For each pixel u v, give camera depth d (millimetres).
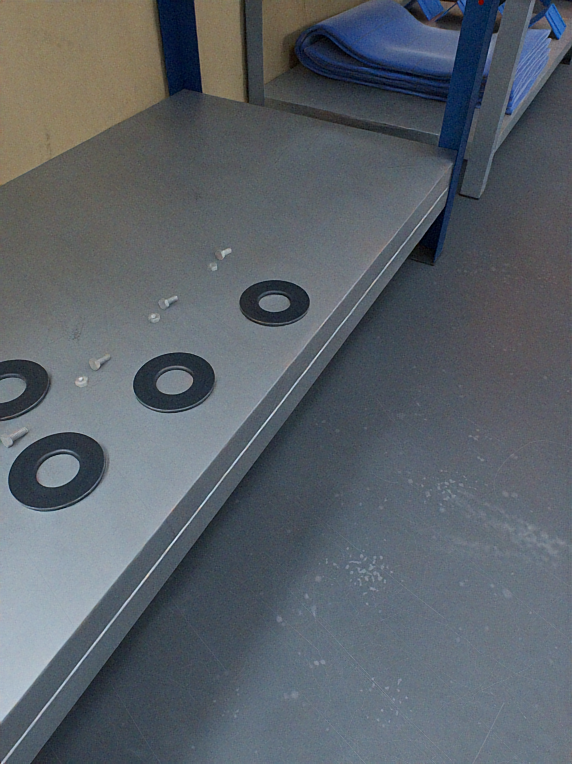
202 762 458
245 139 864
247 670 506
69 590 380
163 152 832
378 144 853
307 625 533
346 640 524
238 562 576
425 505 622
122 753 462
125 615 415
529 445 679
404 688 496
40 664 348
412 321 836
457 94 792
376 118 1094
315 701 489
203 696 491
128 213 714
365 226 694
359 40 1191
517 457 667
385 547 588
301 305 582
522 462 662
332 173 789
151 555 419
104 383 511
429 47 1252
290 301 590
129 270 630
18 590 380
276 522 607
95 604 374
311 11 1304
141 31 895
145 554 410
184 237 676
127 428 476
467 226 1016
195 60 962
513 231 1005
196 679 501
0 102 735
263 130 886
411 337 811
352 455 668
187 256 649
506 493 633
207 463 452
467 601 549
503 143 1252
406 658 513
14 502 427
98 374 519
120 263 639
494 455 669
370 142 857
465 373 762
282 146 847
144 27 897
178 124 901
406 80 1157
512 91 1082
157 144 851
